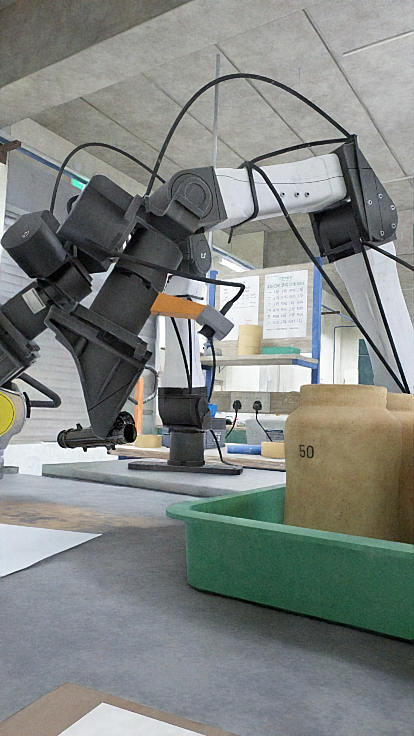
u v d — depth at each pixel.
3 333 0.705
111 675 0.228
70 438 0.552
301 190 0.648
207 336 0.572
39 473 6.787
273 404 2.440
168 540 0.478
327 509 0.347
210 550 0.332
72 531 0.498
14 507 0.607
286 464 0.381
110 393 0.518
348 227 0.685
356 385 0.359
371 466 0.346
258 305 2.536
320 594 0.294
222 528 0.327
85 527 0.518
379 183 0.680
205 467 0.952
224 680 0.228
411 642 0.272
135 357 0.558
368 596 0.280
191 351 0.925
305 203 0.655
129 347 0.563
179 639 0.268
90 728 0.183
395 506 0.358
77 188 4.603
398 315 0.712
